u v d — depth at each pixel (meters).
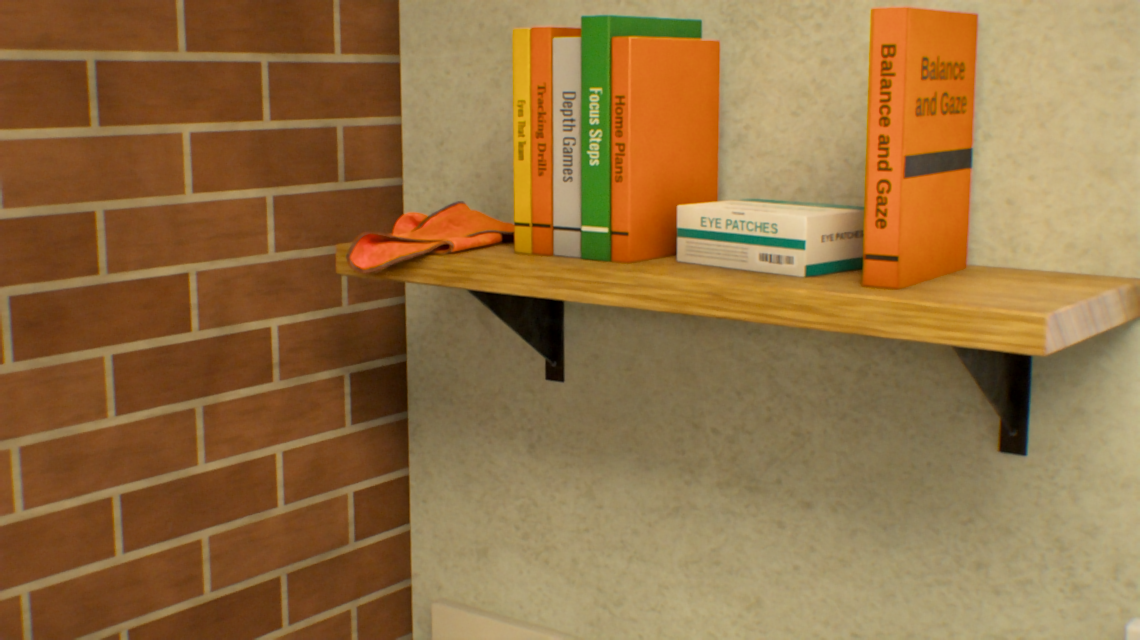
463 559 1.674
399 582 1.715
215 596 1.496
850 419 1.342
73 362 1.335
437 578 1.704
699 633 1.482
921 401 1.296
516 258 1.299
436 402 1.665
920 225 1.130
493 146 1.561
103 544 1.381
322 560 1.612
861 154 1.299
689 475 1.462
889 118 1.091
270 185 1.498
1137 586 1.200
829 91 1.310
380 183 1.623
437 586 1.706
